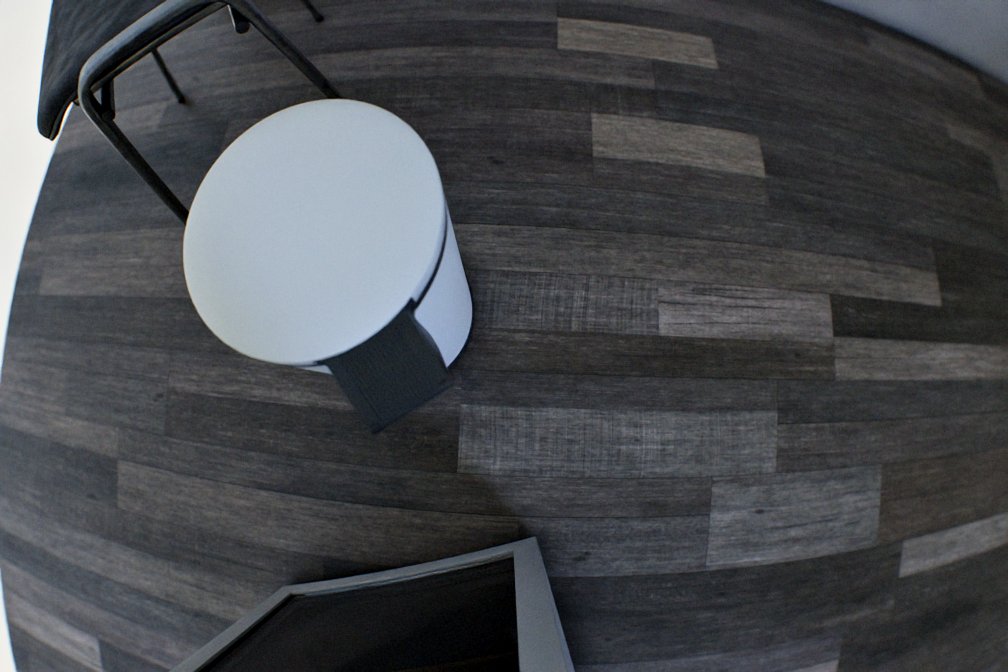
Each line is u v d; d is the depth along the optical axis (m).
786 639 0.667
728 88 0.869
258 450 0.741
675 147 0.839
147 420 0.749
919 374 0.754
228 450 0.740
